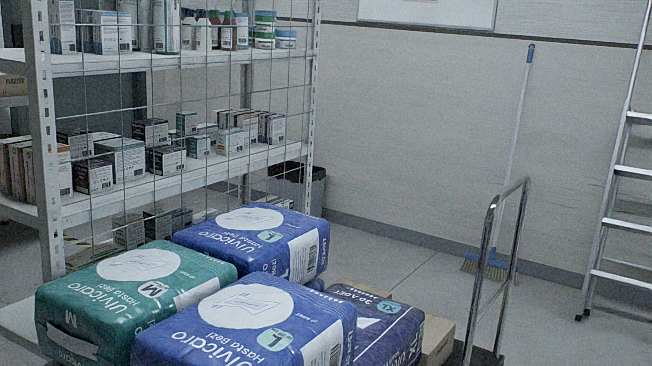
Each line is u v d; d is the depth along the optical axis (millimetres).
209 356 1063
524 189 1920
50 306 1265
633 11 2700
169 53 1601
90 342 1213
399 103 3403
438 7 3152
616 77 2792
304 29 3632
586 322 2754
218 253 1541
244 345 1103
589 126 2899
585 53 2840
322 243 1767
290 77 3760
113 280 1317
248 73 2339
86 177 1525
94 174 1536
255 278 1372
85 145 1576
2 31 3272
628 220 2895
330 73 3601
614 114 2830
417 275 3133
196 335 1127
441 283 3058
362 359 1432
